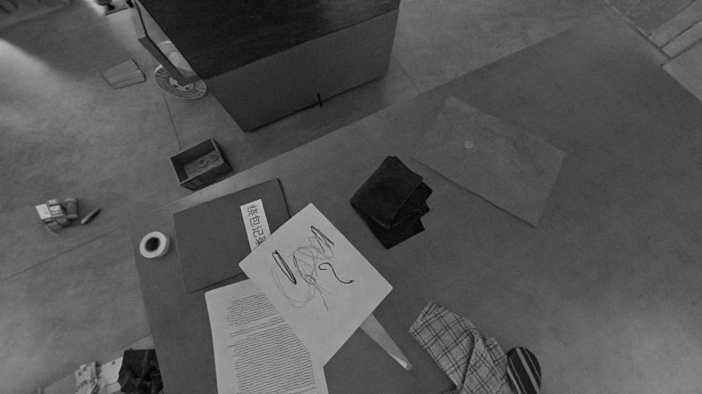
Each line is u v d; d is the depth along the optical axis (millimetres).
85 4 2732
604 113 640
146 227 541
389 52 2120
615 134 620
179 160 2009
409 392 446
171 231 538
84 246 1875
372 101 2310
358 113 2267
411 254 524
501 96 656
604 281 507
